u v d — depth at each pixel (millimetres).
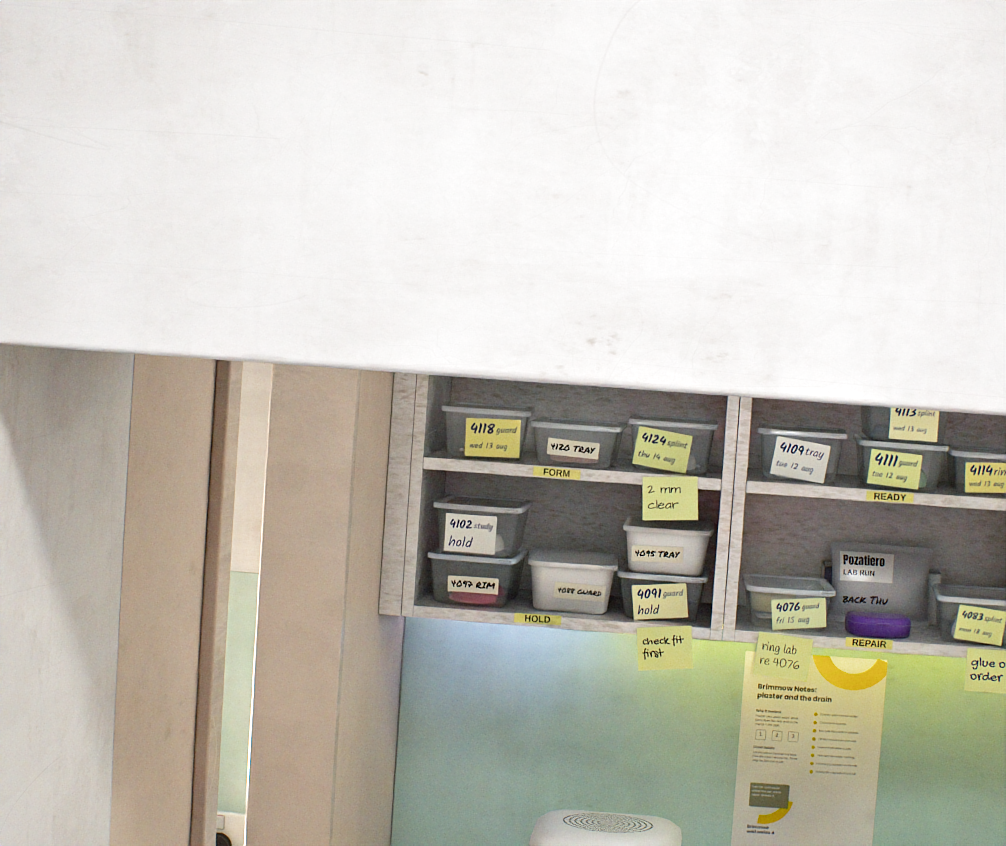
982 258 1483
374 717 3526
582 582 3501
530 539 3758
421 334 1516
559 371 1509
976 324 1485
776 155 1492
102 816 1950
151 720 2106
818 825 3737
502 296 1510
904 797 3725
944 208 1484
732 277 1497
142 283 1530
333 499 3125
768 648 3433
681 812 3757
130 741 2032
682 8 1494
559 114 1503
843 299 1492
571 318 1507
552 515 3754
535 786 3776
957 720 3714
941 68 1481
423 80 1510
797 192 1492
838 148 1488
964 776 3716
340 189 1517
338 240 1518
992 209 1481
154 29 1524
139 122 1527
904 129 1484
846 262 1491
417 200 1513
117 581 1954
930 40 1481
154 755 2126
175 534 2154
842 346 1493
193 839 2294
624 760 3762
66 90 1530
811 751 3732
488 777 3782
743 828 3748
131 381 1956
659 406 3733
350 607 3221
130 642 2012
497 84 1506
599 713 3763
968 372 1487
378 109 1513
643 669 3445
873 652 3721
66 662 1812
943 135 1482
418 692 3787
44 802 1772
